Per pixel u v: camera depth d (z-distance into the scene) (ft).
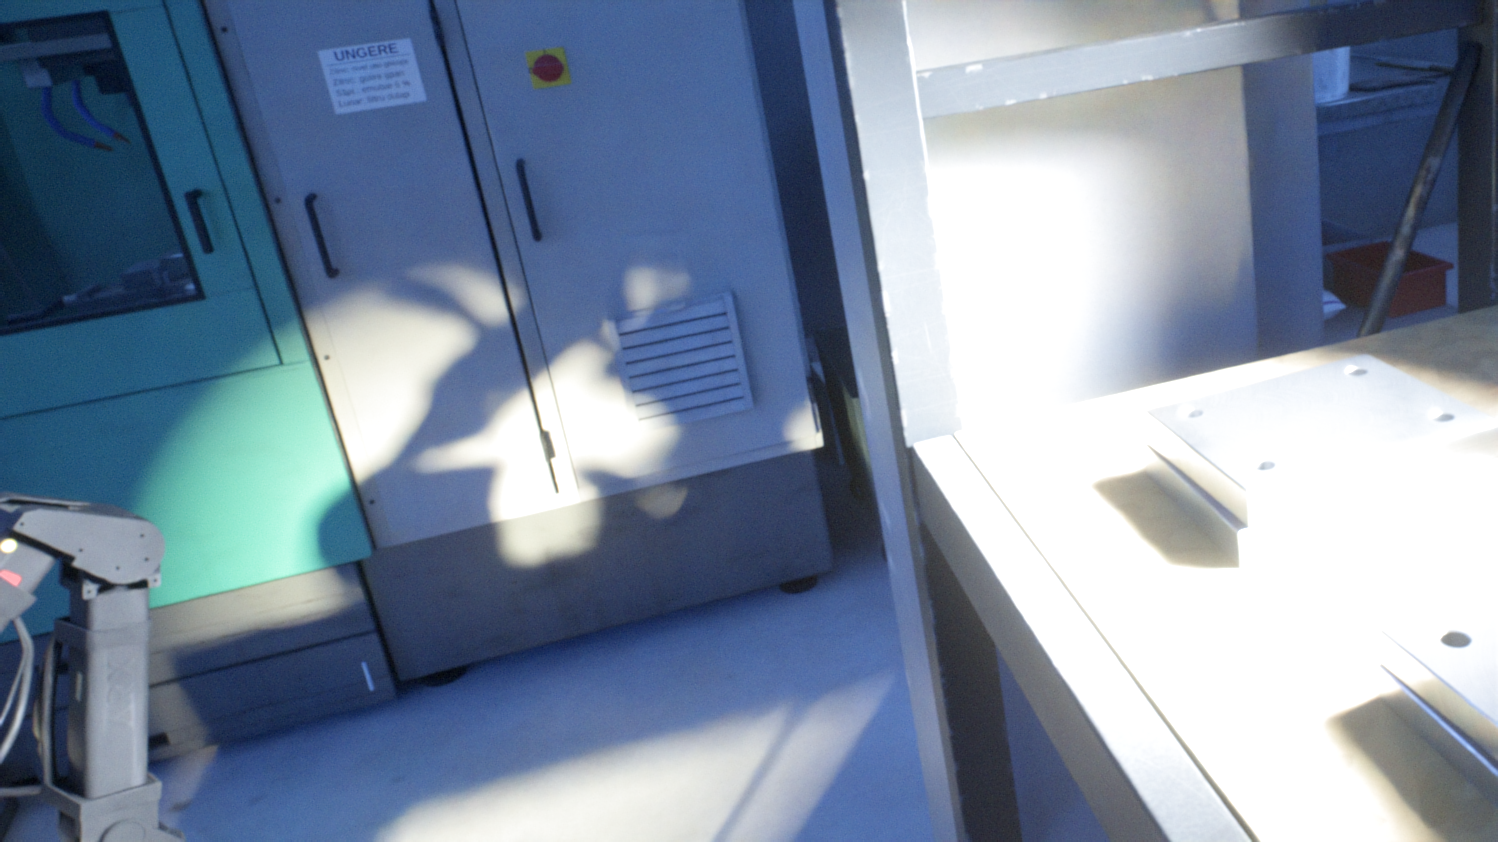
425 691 8.503
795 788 7.085
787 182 13.294
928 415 2.808
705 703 7.975
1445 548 2.117
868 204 2.635
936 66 2.948
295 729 8.258
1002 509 2.457
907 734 7.425
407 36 7.178
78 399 7.151
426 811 7.289
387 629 8.205
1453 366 2.842
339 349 7.531
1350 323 10.972
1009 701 3.504
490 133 7.449
